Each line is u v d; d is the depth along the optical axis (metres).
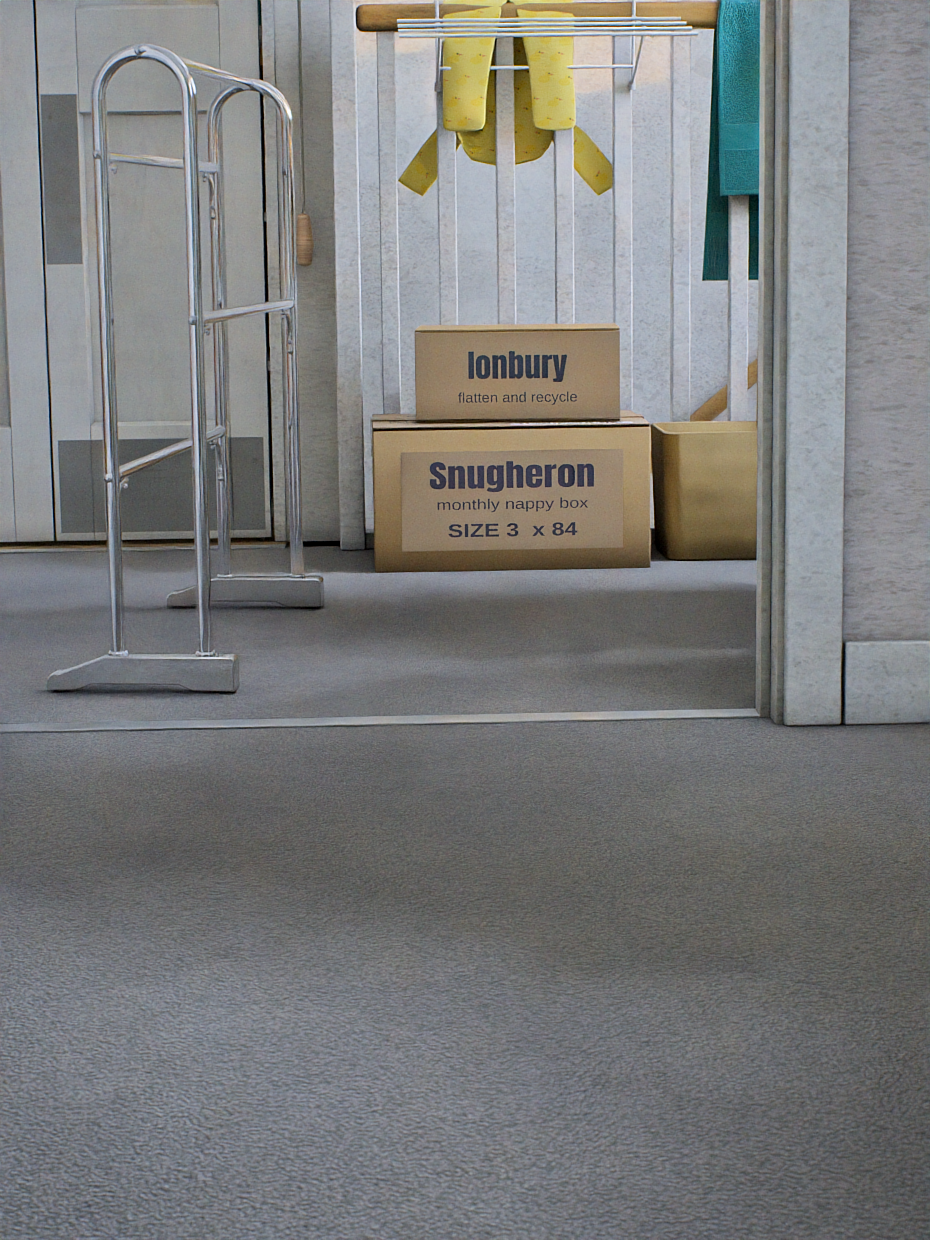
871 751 2.535
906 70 2.566
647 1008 1.707
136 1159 1.439
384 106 4.098
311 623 3.416
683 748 2.562
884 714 2.668
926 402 2.626
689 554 4.002
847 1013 1.690
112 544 2.884
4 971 1.812
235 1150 1.451
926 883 2.022
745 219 4.156
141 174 4.223
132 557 4.143
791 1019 1.679
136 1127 1.491
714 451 3.968
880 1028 1.657
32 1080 1.576
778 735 2.621
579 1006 1.714
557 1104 1.521
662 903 1.973
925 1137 1.457
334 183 4.087
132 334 4.269
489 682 2.951
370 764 2.504
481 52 4.066
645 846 2.157
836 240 2.577
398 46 4.974
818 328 2.592
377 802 2.337
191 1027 1.678
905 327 2.612
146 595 3.702
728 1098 1.528
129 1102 1.534
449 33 4.062
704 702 2.809
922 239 2.597
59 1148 1.457
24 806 2.338
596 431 3.892
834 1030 1.654
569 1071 1.581
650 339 5.097
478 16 4.061
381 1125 1.489
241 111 4.202
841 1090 1.539
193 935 1.900
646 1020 1.681
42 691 2.930
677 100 4.117
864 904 1.962
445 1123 1.491
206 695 2.891
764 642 2.702
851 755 2.517
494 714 2.741
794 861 2.098
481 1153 1.442
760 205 2.641
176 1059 1.613
